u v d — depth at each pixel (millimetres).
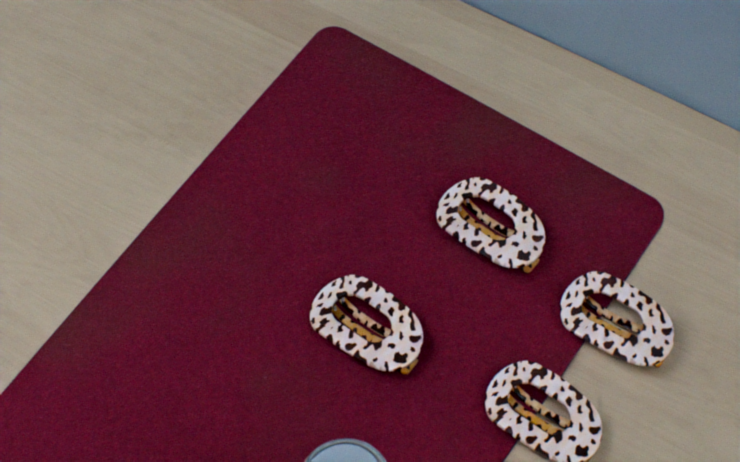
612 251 1294
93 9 1455
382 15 1444
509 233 1298
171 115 1384
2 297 1283
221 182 1338
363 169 1343
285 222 1315
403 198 1326
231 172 1344
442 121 1370
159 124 1379
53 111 1389
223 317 1265
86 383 1233
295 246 1302
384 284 1280
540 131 1368
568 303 1245
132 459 1197
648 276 1285
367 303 1271
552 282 1279
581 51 1414
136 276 1288
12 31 1442
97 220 1324
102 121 1382
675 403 1220
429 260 1292
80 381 1234
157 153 1361
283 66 1412
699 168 1344
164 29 1439
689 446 1199
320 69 1404
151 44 1429
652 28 1349
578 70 1405
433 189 1331
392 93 1388
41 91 1402
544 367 1212
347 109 1379
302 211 1321
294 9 1449
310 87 1393
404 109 1378
